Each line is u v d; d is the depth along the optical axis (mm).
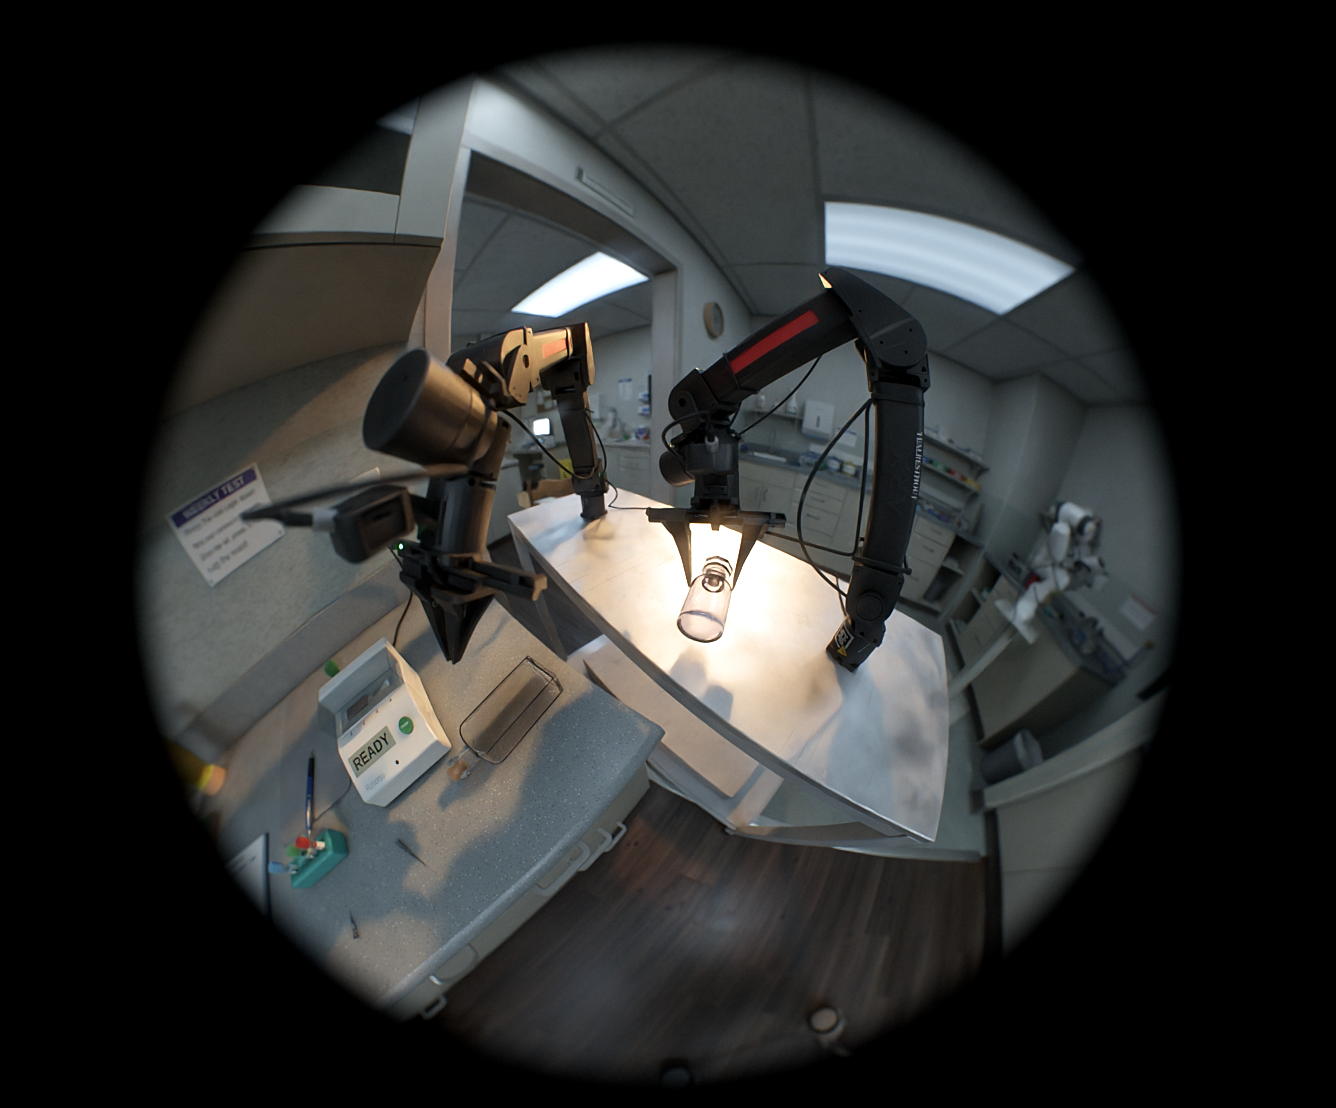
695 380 246
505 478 2122
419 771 127
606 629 348
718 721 223
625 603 359
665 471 347
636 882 392
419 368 57
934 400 944
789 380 1733
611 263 796
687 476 334
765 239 449
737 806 536
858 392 1410
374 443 59
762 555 476
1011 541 608
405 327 141
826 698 219
